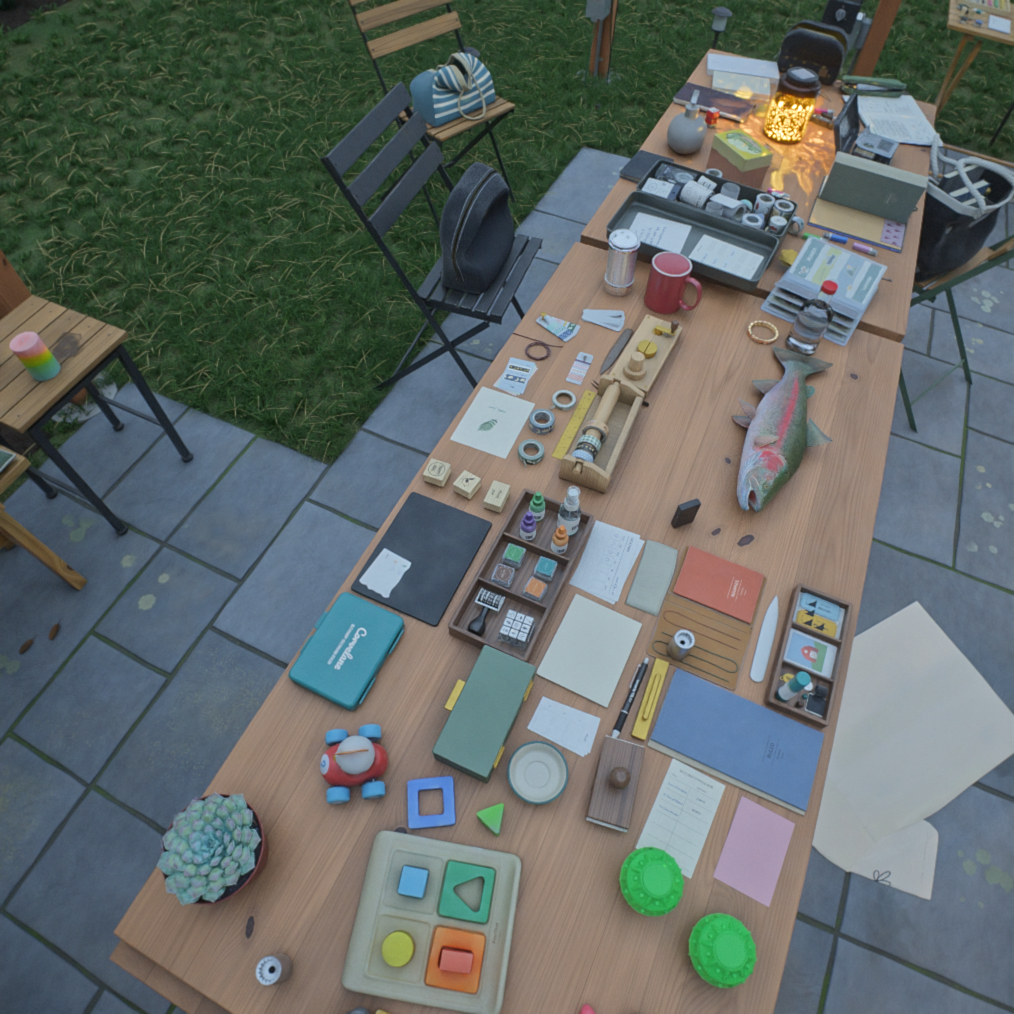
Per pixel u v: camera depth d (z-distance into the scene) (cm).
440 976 71.8
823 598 99.9
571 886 79.0
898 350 132.3
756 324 135.1
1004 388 230.2
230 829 72.9
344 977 72.2
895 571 188.0
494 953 74.1
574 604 99.3
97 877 140.7
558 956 74.9
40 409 147.8
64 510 193.6
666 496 111.1
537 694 92.2
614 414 119.1
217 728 159.9
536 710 90.8
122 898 138.7
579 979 73.6
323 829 81.9
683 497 111.0
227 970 73.1
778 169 169.5
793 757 87.2
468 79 229.3
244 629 174.3
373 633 94.3
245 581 182.3
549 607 96.0
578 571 102.8
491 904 76.9
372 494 199.1
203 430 211.5
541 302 137.5
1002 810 152.0
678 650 92.2
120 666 167.7
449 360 230.6
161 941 74.4
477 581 99.0
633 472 113.7
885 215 157.0
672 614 99.0
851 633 98.0
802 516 109.4
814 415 121.9
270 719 89.3
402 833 80.5
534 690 92.5
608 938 76.0
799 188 164.7
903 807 151.6
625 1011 71.9
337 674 90.8
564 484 112.0
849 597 101.3
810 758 87.1
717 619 98.7
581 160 305.3
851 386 126.3
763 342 131.7
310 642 93.3
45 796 149.6
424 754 87.3
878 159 170.2
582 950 75.3
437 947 73.3
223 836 72.5
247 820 73.5
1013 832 149.3
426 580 100.9
